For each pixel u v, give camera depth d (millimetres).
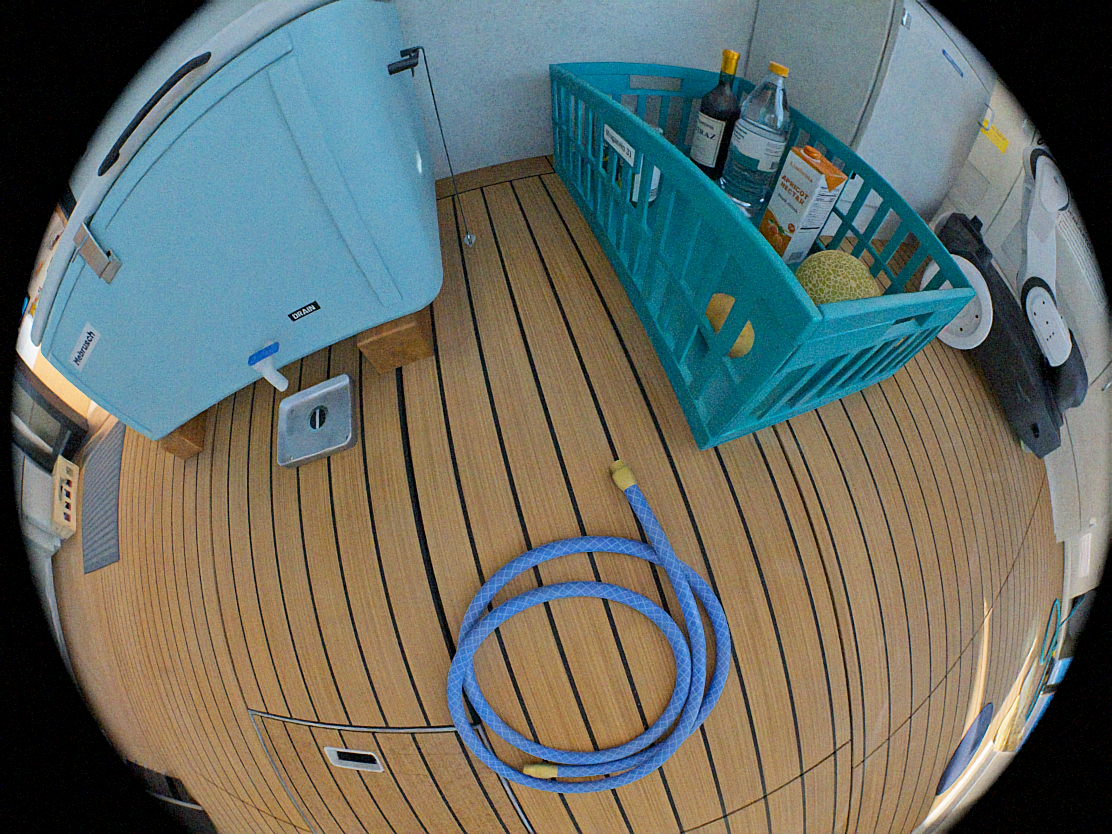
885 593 316
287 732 253
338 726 271
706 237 513
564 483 388
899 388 426
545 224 539
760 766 247
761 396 284
